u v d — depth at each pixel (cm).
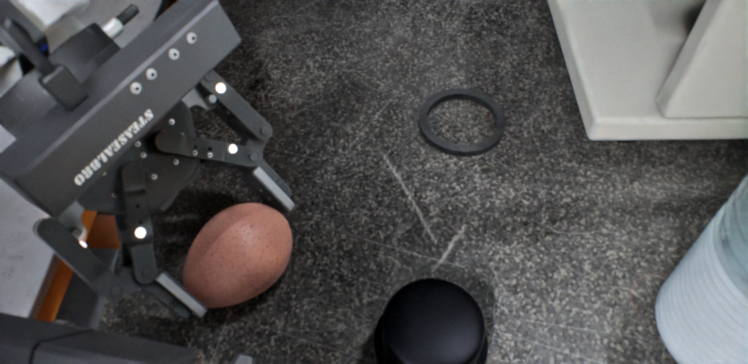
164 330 40.6
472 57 56.9
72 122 26.3
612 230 45.2
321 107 53.1
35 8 29.8
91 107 26.6
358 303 41.7
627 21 53.8
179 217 46.1
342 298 41.9
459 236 44.9
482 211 46.3
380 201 46.9
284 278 42.9
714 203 46.7
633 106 47.4
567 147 50.2
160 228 45.5
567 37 53.1
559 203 46.7
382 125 51.7
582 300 41.8
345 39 58.6
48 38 31.2
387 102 53.4
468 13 60.9
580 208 46.4
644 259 43.7
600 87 48.7
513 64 56.3
